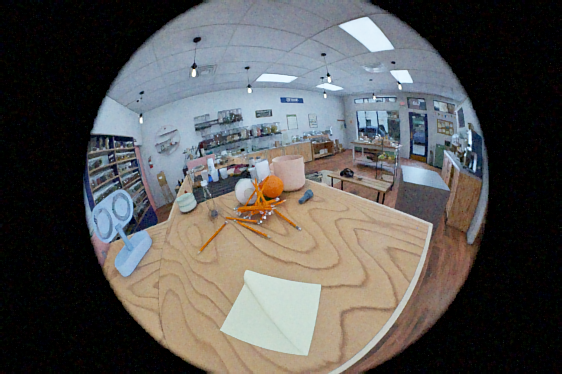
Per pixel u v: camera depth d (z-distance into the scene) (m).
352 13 0.514
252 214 0.530
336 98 6.110
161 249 0.340
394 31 0.516
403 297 0.139
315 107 5.542
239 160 1.819
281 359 0.088
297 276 0.271
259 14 0.686
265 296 0.213
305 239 0.384
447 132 2.410
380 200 2.204
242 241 0.401
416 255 0.216
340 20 0.763
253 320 0.170
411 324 0.304
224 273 0.284
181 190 0.985
